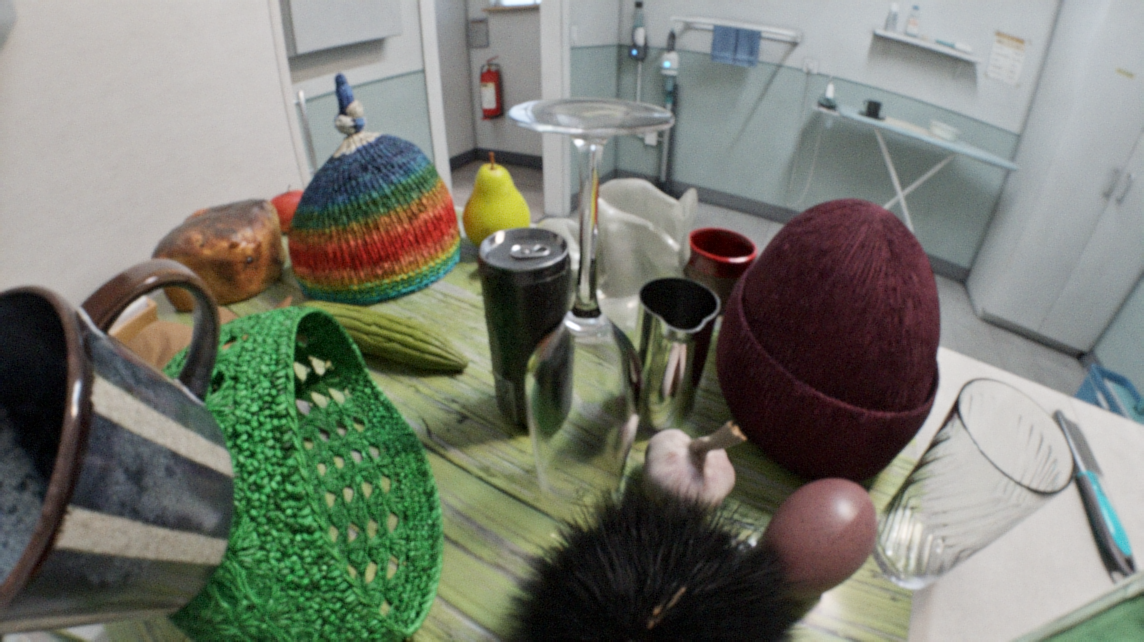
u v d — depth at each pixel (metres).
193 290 0.108
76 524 0.055
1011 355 1.658
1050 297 1.557
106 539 0.063
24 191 0.288
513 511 0.259
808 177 2.518
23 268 0.307
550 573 0.172
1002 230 1.767
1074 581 0.161
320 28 0.982
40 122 0.281
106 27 0.305
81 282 0.380
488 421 0.317
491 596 0.215
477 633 0.198
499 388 0.296
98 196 0.373
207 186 0.513
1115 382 1.160
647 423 0.304
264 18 0.483
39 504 0.089
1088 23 0.962
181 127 0.446
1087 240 1.316
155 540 0.079
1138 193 1.065
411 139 1.558
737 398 0.289
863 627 0.181
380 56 1.293
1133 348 1.178
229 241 0.404
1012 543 0.196
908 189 2.006
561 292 0.250
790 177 2.584
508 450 0.296
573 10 2.118
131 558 0.071
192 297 0.114
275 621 0.128
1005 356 1.655
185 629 0.125
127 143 0.386
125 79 0.352
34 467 0.090
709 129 2.704
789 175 2.581
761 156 2.617
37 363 0.088
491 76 3.140
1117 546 0.158
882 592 0.194
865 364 0.209
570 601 0.143
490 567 0.229
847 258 0.223
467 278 0.470
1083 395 1.234
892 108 1.995
